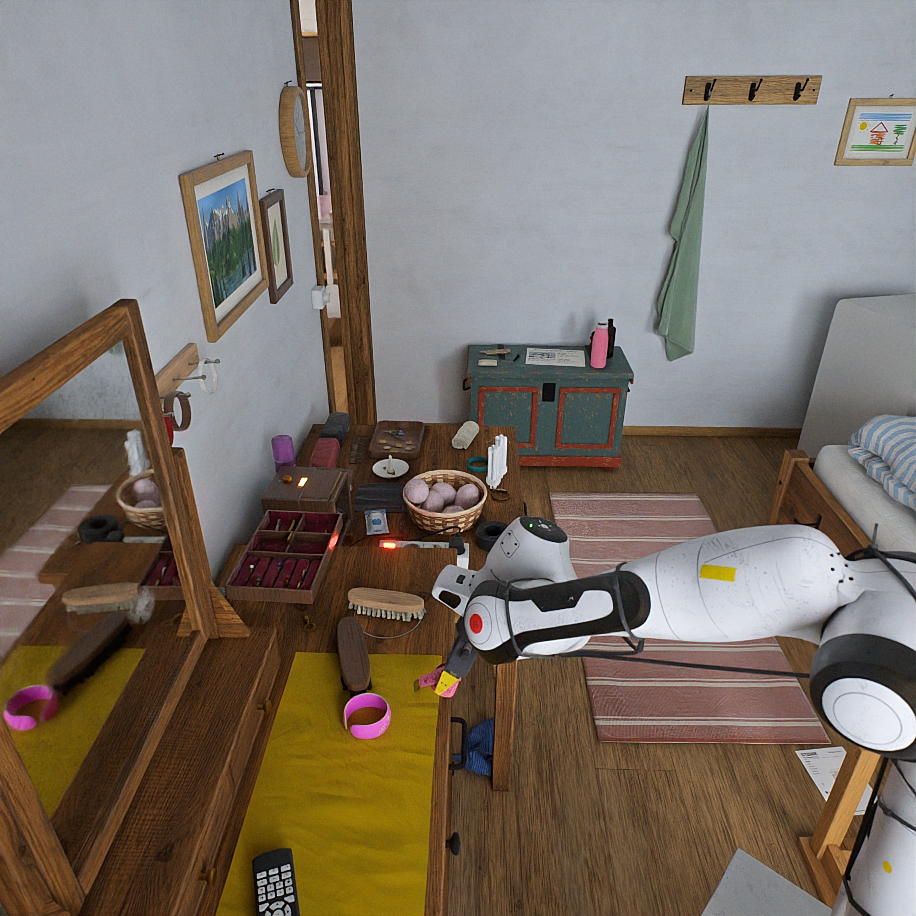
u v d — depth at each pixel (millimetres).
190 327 1339
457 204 3299
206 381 1423
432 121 3130
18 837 658
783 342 3572
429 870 917
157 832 880
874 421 2350
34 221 861
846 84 3005
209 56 1415
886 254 3343
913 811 633
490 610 826
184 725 1023
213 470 1468
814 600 625
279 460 1732
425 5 2918
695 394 3728
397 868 919
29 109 848
